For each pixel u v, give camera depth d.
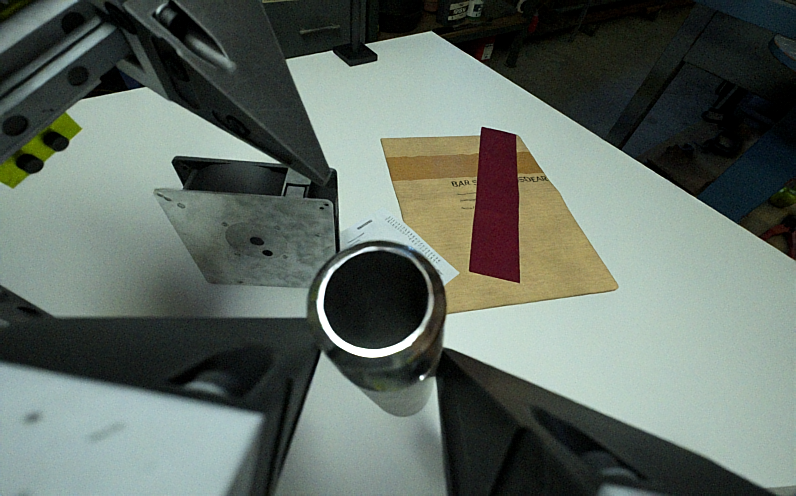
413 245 0.379
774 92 0.756
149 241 0.350
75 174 0.393
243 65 0.101
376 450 0.260
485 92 0.615
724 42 0.787
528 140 0.537
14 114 0.087
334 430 0.265
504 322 0.339
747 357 0.345
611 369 0.321
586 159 0.523
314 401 0.276
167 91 0.115
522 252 0.391
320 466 0.250
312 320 0.061
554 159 0.514
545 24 2.616
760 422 0.306
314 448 0.257
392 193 0.432
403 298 0.086
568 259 0.392
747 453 0.289
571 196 0.466
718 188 0.661
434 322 0.059
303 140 0.110
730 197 0.652
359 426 0.269
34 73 0.089
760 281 0.410
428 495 0.247
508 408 0.052
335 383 0.286
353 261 0.067
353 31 0.601
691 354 0.340
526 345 0.326
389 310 0.096
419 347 0.057
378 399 0.088
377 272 0.075
